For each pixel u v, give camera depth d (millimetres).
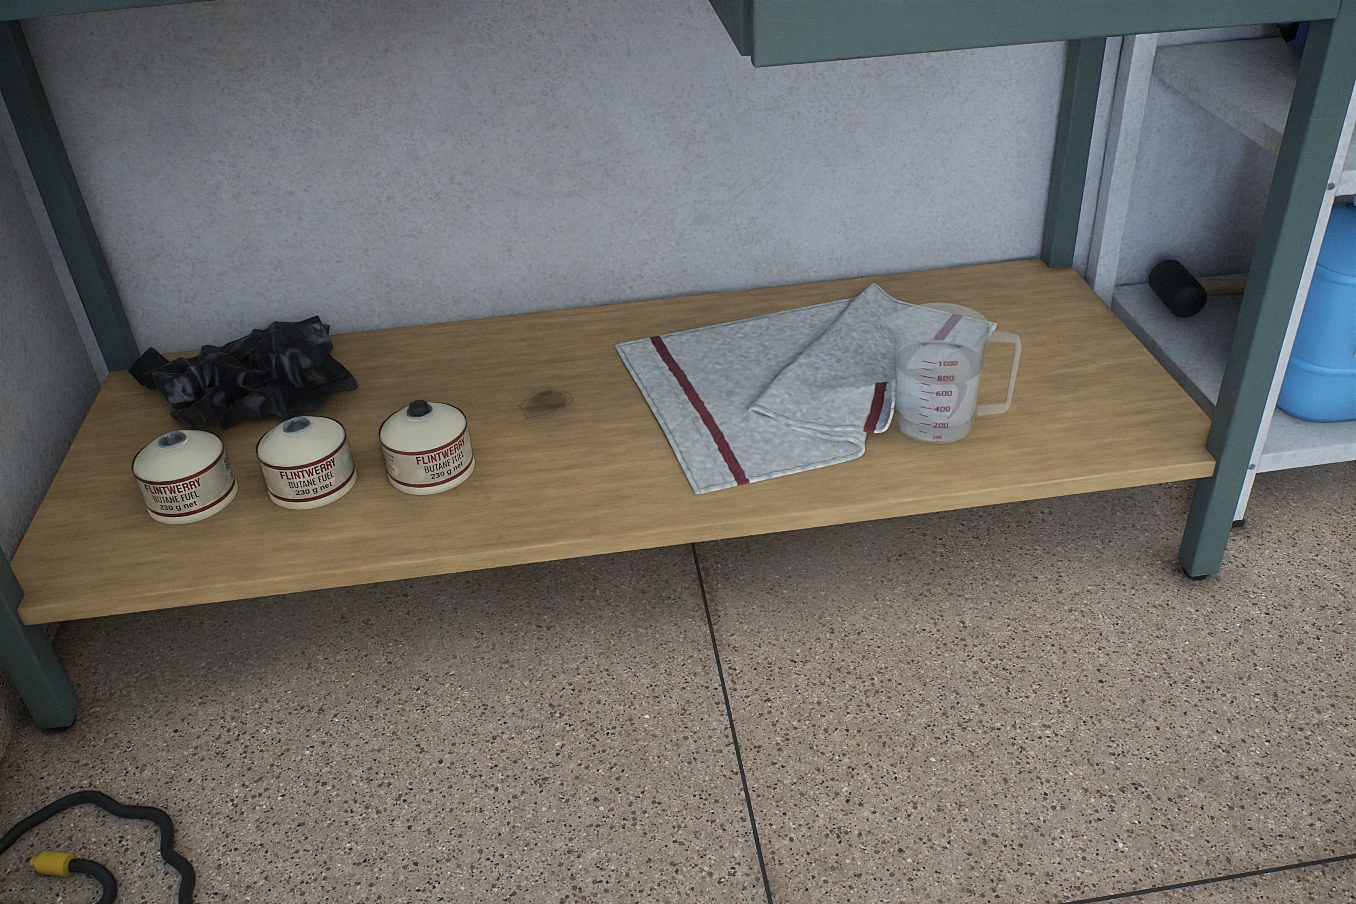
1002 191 1832
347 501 1430
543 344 1722
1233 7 1068
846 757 1314
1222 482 1419
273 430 1421
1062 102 1720
